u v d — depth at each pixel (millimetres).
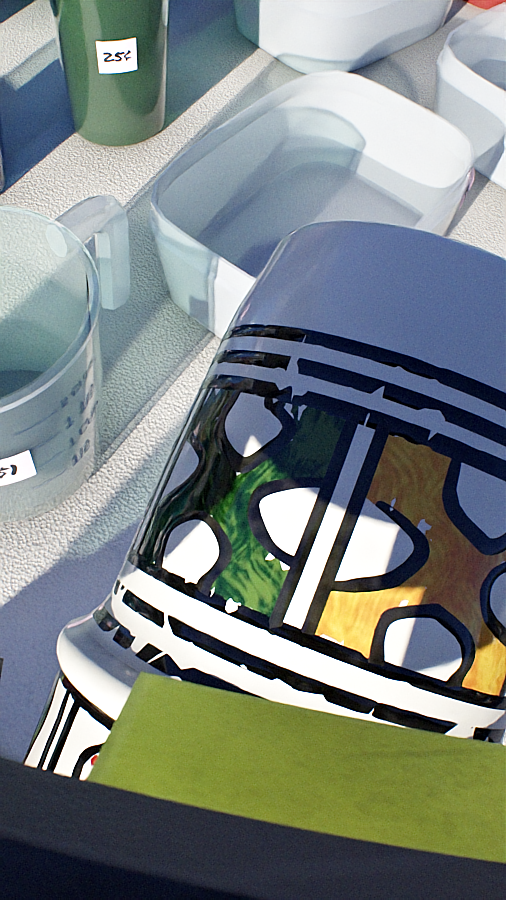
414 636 110
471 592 113
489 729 119
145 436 409
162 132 527
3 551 375
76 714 120
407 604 110
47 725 128
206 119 535
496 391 115
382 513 112
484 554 113
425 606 111
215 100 546
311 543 112
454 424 113
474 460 113
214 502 121
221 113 539
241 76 562
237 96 549
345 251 125
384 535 111
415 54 586
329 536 112
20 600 364
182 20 598
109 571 373
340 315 120
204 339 441
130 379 426
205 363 433
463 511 113
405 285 118
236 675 111
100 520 385
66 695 125
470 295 117
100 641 125
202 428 130
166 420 414
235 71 565
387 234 123
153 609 121
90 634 128
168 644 117
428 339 115
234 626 113
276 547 113
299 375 120
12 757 328
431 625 111
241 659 111
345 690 109
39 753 126
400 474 112
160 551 125
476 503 113
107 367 430
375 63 577
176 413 417
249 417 123
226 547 117
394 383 115
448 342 115
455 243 120
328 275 124
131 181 502
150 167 509
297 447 116
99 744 114
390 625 110
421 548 111
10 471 332
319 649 109
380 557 111
